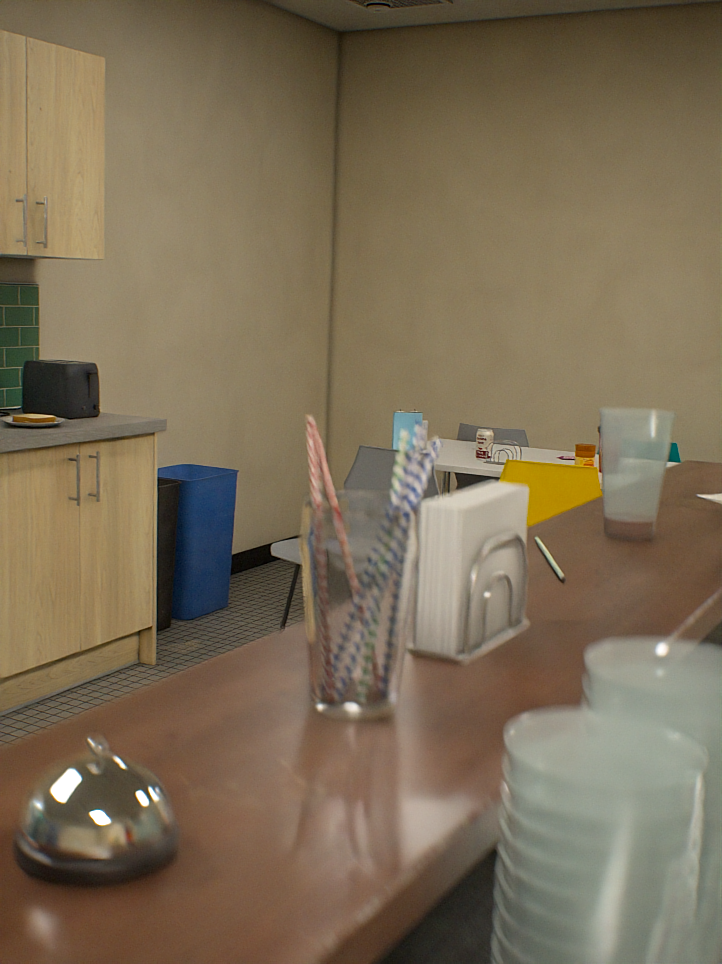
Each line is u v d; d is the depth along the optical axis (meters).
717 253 5.211
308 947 0.531
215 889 0.579
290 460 6.043
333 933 0.544
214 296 5.322
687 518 1.637
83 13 4.403
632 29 5.268
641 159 5.324
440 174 5.820
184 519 4.788
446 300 5.891
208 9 5.048
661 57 5.221
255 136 5.457
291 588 4.214
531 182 5.594
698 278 5.266
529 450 5.051
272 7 5.456
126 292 4.799
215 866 0.603
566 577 1.263
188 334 5.188
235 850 0.621
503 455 4.860
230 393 5.516
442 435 5.997
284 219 5.746
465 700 0.866
